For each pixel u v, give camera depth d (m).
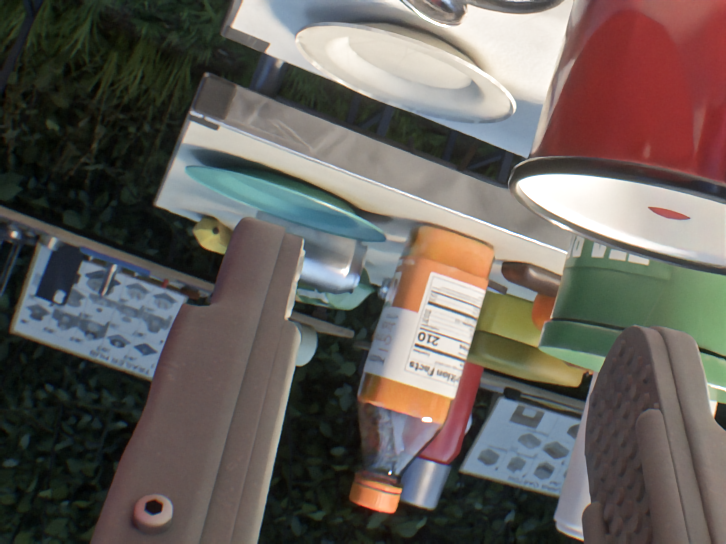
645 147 0.221
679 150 0.219
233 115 0.711
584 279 0.426
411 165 0.758
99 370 3.769
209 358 0.119
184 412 0.111
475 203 0.773
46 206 3.070
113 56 3.309
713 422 0.145
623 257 0.417
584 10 0.253
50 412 3.122
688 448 0.138
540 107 0.454
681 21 0.231
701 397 0.149
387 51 0.424
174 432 0.107
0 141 3.929
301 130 0.729
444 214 0.778
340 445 4.338
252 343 0.124
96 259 2.603
